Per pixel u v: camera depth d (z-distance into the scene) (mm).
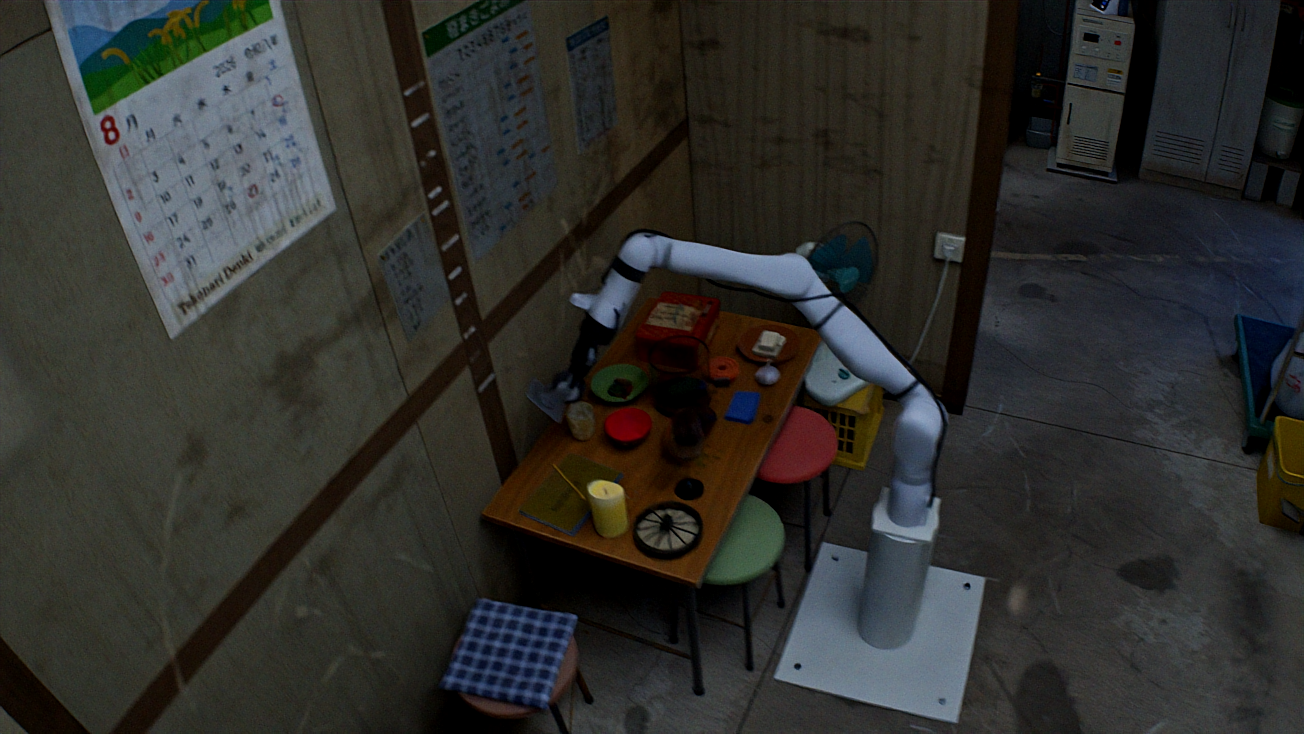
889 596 2100
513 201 1917
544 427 2269
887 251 2688
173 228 1123
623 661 2303
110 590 1114
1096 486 2632
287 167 1300
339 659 1653
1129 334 3216
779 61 2455
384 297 1592
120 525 1121
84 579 1067
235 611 1366
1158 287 3447
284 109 1265
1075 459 2734
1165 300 3372
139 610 1170
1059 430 2846
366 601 1708
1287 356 2348
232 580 1352
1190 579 2299
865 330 1803
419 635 1909
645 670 2276
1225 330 3186
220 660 1346
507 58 1773
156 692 1213
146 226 1079
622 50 2224
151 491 1169
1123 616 2240
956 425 2911
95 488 1072
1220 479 2584
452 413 1873
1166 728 1943
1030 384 3040
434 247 1695
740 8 2403
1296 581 2216
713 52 2523
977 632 2269
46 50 865
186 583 1257
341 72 1360
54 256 952
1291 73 3834
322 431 1505
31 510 972
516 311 2028
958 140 2370
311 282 1409
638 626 2390
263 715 1462
